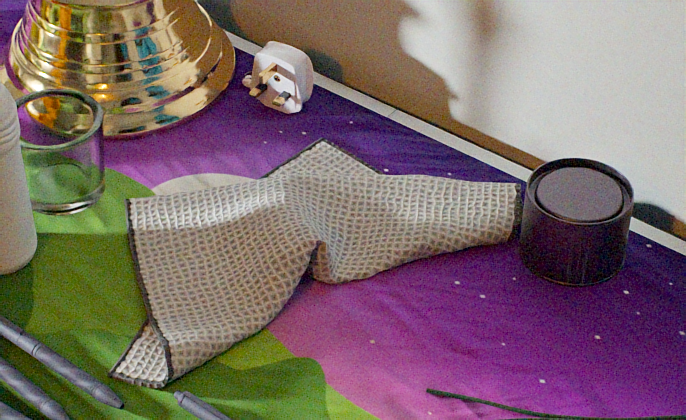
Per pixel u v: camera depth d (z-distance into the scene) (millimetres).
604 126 1146
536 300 1067
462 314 1055
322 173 1145
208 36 1248
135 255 1093
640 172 1147
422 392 999
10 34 1314
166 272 1077
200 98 1223
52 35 1189
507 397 996
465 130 1242
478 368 1016
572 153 1181
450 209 1118
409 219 1111
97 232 1117
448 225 1100
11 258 1068
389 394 997
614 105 1129
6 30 1319
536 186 1084
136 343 1026
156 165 1178
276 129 1215
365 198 1131
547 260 1071
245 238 1084
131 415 981
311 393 997
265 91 1229
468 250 1106
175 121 1209
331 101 1245
